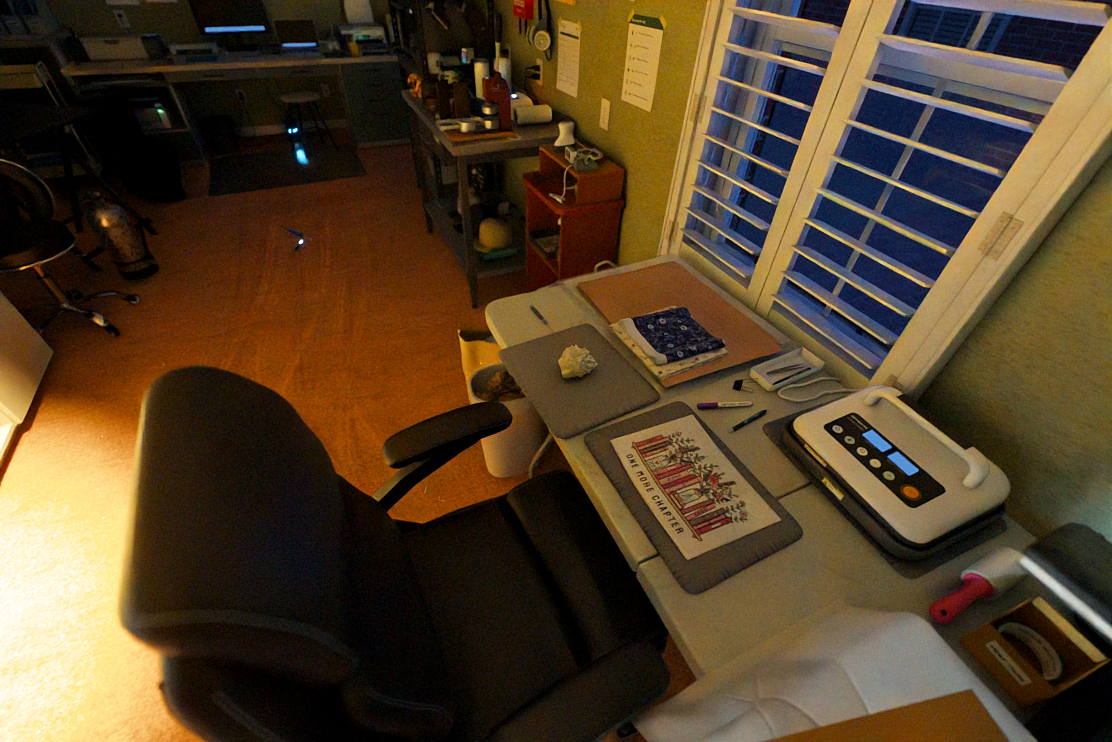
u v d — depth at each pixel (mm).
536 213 2388
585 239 2135
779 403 1209
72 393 2144
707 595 849
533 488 1228
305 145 4305
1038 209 837
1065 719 667
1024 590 876
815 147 1192
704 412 1177
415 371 2327
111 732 1264
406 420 2095
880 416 1039
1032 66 786
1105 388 865
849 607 833
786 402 1212
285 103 4709
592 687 703
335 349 2426
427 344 2480
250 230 3318
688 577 866
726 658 776
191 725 416
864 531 947
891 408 1052
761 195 1344
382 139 4578
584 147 2165
